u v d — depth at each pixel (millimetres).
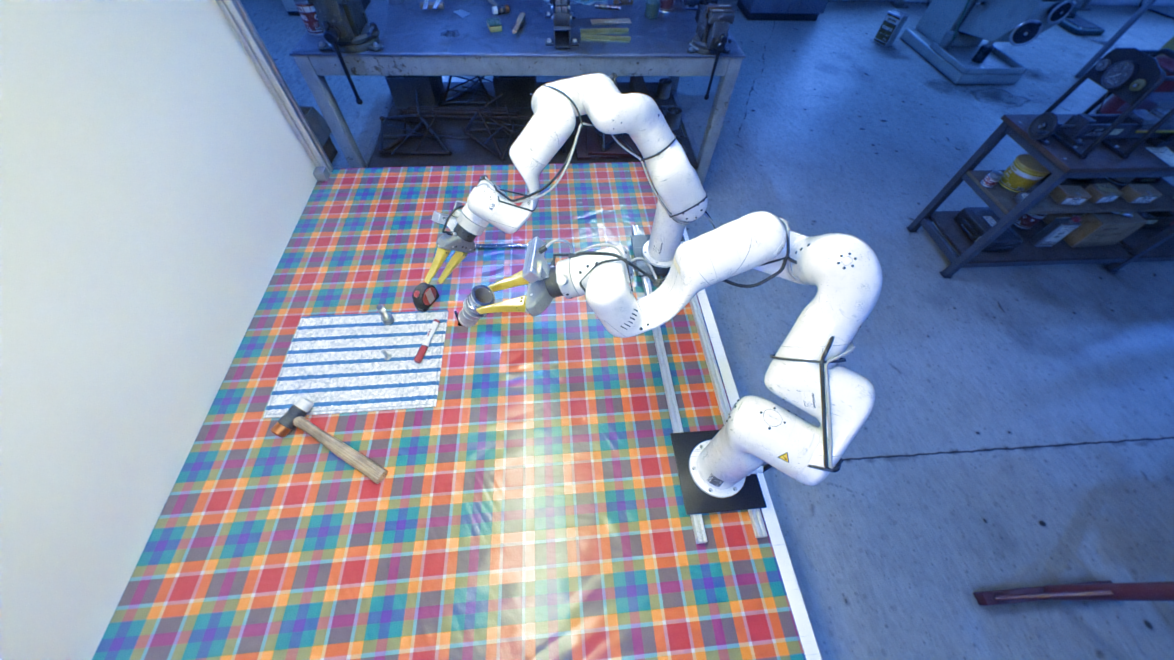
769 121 3310
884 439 1811
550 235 1364
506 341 1121
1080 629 1438
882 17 4697
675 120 2733
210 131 1027
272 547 825
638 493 908
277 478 900
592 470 933
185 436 917
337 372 1046
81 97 746
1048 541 1596
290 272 1234
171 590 779
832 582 1493
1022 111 3549
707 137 2407
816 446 635
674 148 930
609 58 2014
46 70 696
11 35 653
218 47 1065
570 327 1155
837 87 3684
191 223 959
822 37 4312
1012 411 1910
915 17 4732
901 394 1941
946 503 1664
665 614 784
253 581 791
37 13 688
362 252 1291
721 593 806
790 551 1546
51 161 697
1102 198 2072
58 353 693
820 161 3014
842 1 4951
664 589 807
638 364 1095
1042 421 1886
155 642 734
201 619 755
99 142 772
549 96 842
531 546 841
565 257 1309
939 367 2034
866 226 2619
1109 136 1856
